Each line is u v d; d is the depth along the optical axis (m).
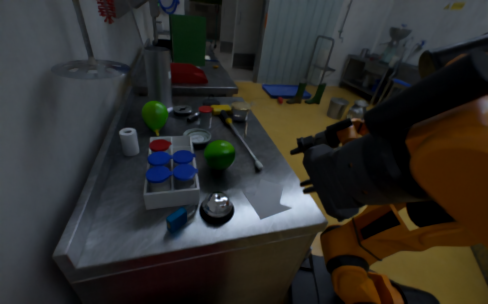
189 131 0.764
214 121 0.887
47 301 0.425
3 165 0.335
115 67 0.464
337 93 4.403
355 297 0.888
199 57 1.436
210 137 0.740
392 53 3.825
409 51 3.891
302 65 4.380
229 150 0.577
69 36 0.569
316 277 1.126
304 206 0.559
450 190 0.165
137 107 0.913
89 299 0.440
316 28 4.026
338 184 0.302
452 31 3.308
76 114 0.579
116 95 0.986
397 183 0.211
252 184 0.605
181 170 0.498
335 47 4.345
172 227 0.444
